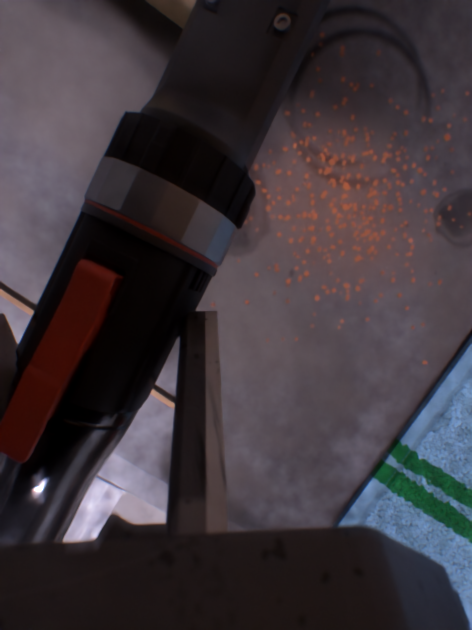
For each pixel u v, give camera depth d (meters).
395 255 0.227
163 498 0.230
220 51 0.100
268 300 0.223
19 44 0.195
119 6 0.197
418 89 0.217
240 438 0.230
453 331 0.236
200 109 0.096
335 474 0.239
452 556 0.249
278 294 0.223
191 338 0.096
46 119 0.200
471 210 0.229
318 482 0.239
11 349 0.107
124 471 0.226
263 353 0.226
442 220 0.228
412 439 0.237
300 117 0.213
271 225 0.218
